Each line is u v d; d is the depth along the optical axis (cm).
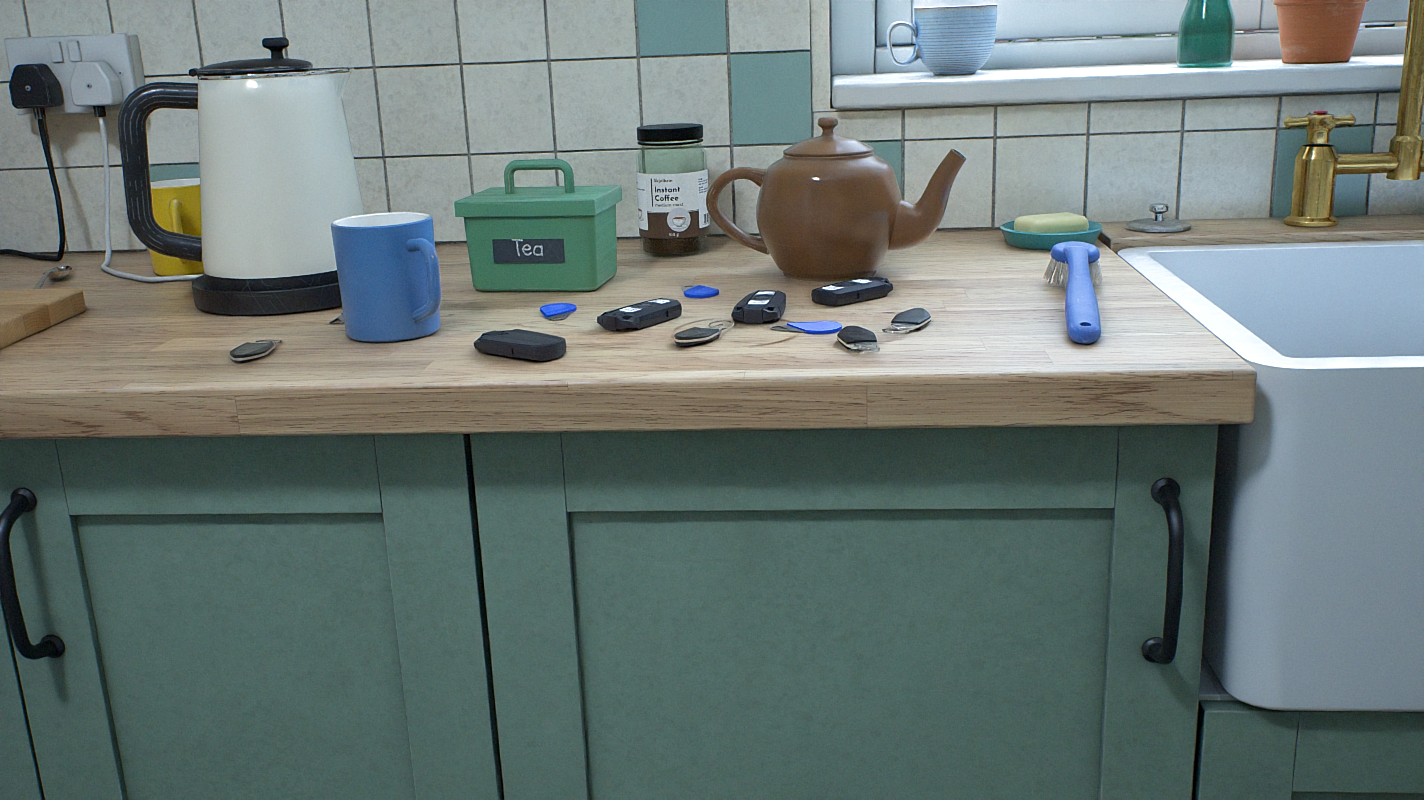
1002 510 98.9
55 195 150.7
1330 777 101.9
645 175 138.6
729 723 105.9
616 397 94.2
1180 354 94.3
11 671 109.4
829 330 104.5
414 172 153.1
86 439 102.8
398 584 104.1
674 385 93.6
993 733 104.2
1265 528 95.5
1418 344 135.4
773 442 98.1
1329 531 94.4
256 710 109.4
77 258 156.1
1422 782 101.4
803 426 93.6
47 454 103.5
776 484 99.0
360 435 100.8
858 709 104.6
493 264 125.0
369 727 108.9
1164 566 98.2
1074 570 99.7
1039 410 91.8
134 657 108.9
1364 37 158.4
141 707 110.3
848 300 114.4
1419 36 134.1
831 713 104.9
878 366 94.5
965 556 100.2
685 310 115.0
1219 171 145.4
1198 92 141.5
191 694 109.5
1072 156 146.2
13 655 109.3
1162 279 121.4
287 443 101.5
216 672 108.7
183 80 152.4
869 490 98.5
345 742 109.5
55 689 109.5
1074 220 137.6
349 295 107.1
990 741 104.4
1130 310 108.2
